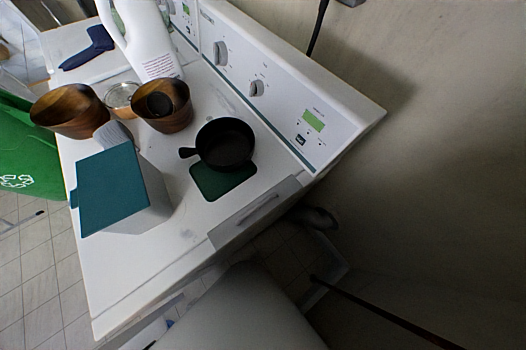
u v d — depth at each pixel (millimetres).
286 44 368
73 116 487
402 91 347
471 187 335
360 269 898
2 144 875
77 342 977
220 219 366
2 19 2798
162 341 205
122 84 506
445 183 369
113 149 312
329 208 838
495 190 309
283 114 400
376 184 524
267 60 371
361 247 780
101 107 451
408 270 603
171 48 469
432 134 343
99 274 324
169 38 454
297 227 1237
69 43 658
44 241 1227
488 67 247
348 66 411
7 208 1344
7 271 1146
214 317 217
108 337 984
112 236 355
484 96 264
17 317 1033
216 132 452
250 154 376
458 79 277
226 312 229
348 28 369
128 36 423
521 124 249
